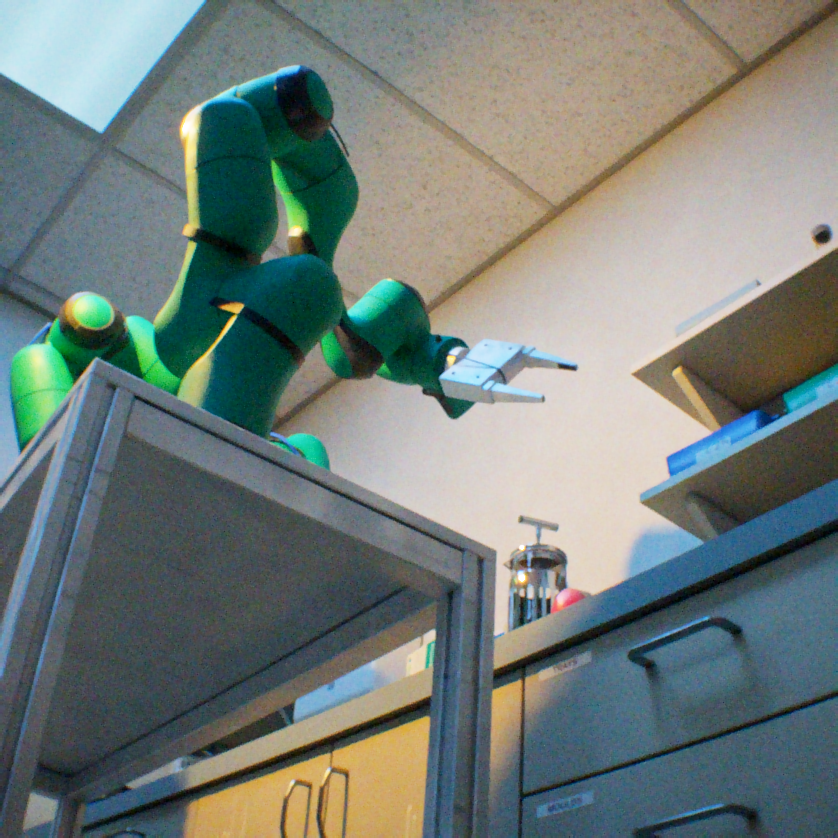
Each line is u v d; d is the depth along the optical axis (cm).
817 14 215.7
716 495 160.5
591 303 239.2
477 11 223.8
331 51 233.7
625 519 198.5
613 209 249.3
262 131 132.9
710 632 96.3
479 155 254.8
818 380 147.9
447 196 266.2
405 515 96.4
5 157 262.5
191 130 131.5
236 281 123.5
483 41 229.8
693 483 158.4
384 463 280.4
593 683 105.1
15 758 64.2
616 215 247.2
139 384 84.5
